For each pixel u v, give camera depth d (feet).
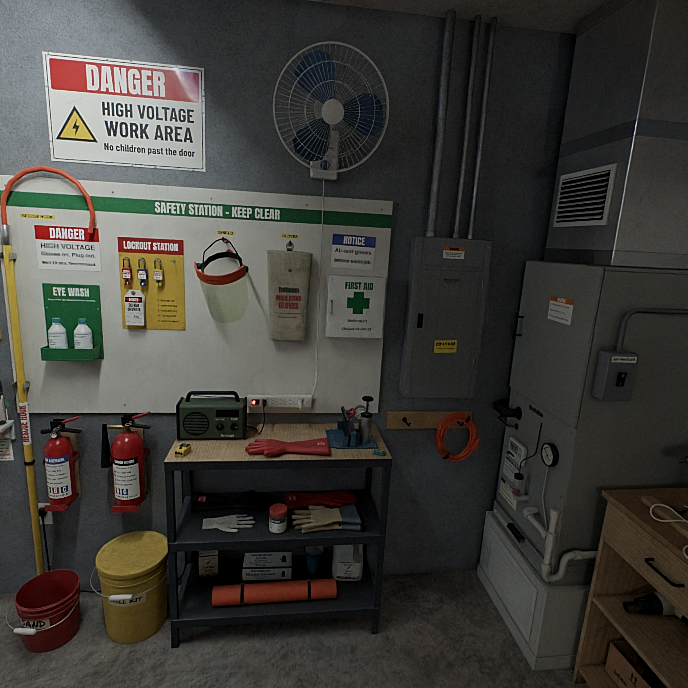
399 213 6.847
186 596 6.887
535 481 6.728
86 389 6.761
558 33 6.572
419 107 6.548
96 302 6.488
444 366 7.130
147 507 7.366
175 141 6.223
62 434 6.863
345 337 6.827
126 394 6.856
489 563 7.950
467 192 6.911
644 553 5.121
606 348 5.622
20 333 6.395
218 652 6.538
